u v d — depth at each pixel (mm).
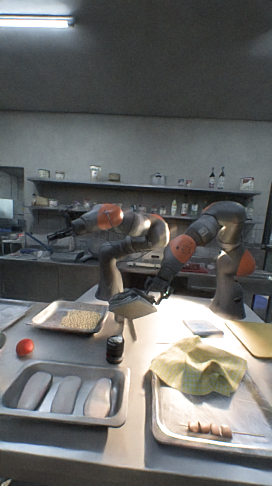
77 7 1298
